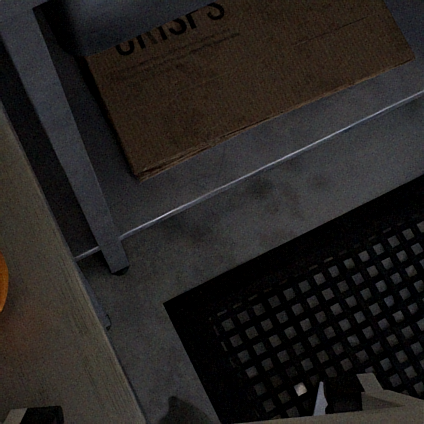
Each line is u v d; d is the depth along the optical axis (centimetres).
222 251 149.0
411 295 146.4
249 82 136.1
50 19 83.2
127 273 147.8
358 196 152.0
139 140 133.1
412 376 142.1
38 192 56.7
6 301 54.4
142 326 144.9
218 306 145.3
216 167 133.4
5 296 49.6
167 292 146.8
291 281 146.7
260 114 134.4
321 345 143.2
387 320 144.8
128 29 86.4
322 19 139.6
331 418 19.4
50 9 80.3
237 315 145.4
